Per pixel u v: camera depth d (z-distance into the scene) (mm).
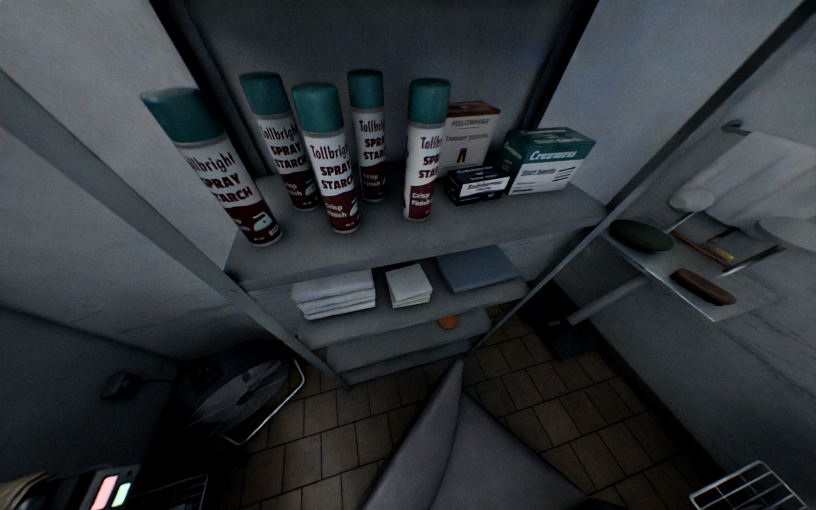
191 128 255
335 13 418
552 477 783
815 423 804
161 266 767
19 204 525
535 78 600
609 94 692
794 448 856
